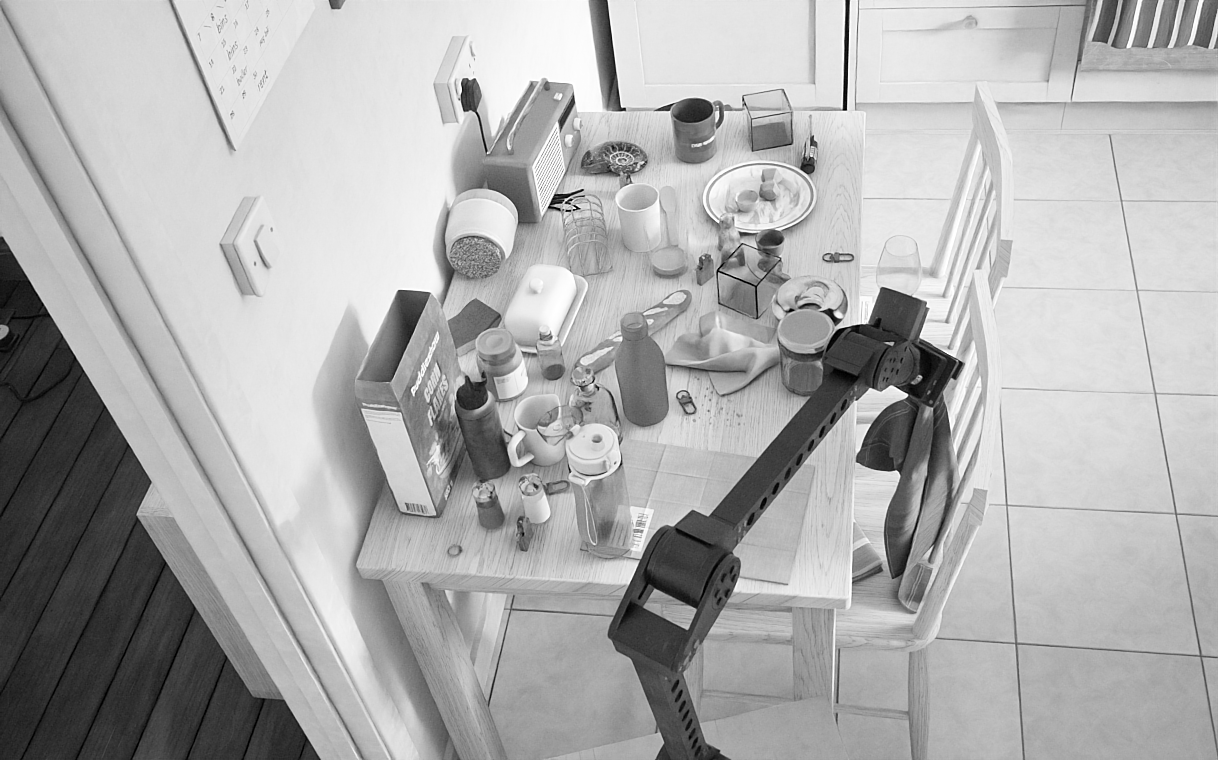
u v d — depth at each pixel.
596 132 2.504
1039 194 3.365
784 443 1.422
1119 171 3.393
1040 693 2.417
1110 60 3.217
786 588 1.756
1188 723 2.346
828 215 2.266
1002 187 2.071
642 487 1.895
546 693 2.529
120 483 3.024
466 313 2.156
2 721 2.619
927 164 3.496
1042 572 2.594
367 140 1.883
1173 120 3.442
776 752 1.739
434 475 1.860
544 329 2.004
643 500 1.879
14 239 1.275
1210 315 3.014
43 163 1.191
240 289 1.507
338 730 1.984
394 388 1.702
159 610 2.765
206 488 1.536
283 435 1.638
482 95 2.448
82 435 3.145
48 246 1.257
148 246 1.285
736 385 2.002
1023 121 3.512
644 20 3.359
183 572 2.261
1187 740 2.325
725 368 2.024
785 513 1.836
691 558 1.275
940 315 2.480
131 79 1.268
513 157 2.242
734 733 1.764
